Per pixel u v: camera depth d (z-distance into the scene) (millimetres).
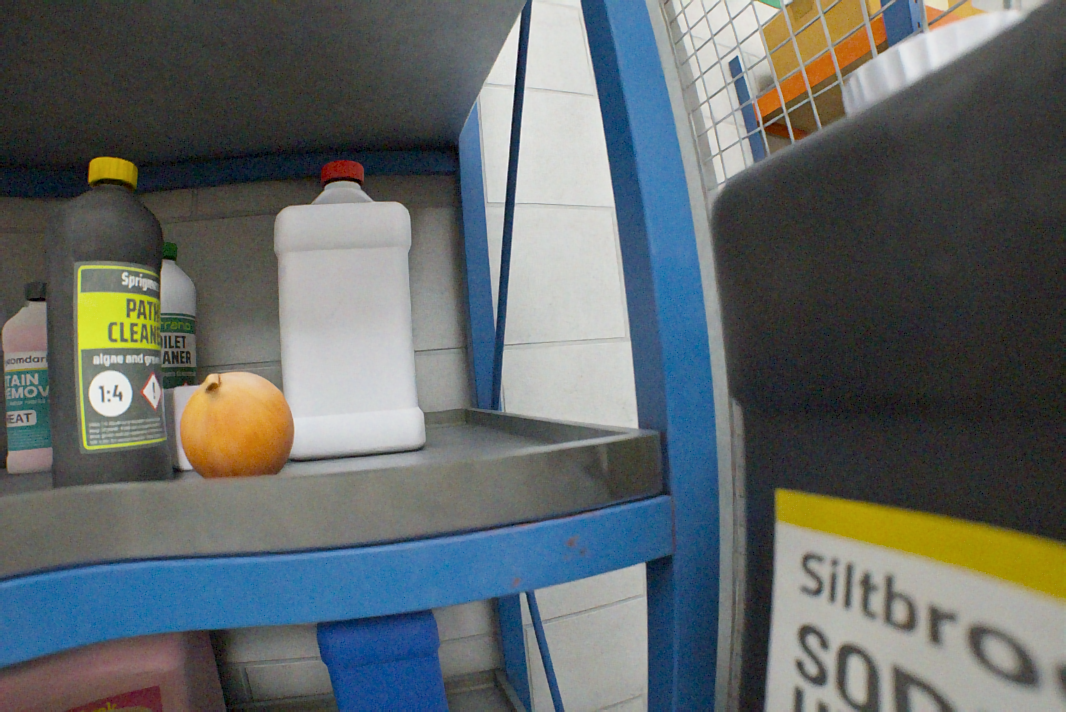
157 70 396
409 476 225
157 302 316
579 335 804
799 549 131
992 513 79
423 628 474
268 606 197
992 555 79
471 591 228
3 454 426
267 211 664
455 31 435
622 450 260
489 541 233
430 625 480
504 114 789
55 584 167
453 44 458
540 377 779
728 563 766
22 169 519
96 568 174
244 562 196
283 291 422
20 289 539
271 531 203
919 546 93
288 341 420
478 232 705
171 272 482
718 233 159
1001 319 74
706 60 950
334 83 495
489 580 231
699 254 804
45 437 384
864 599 107
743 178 144
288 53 421
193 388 383
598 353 812
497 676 676
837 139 106
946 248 83
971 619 83
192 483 194
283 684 617
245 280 650
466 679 674
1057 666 73
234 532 197
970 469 83
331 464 392
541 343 783
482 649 720
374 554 215
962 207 78
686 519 268
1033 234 69
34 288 398
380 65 477
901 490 99
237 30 369
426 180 742
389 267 451
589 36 305
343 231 436
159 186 578
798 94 807
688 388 273
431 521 227
